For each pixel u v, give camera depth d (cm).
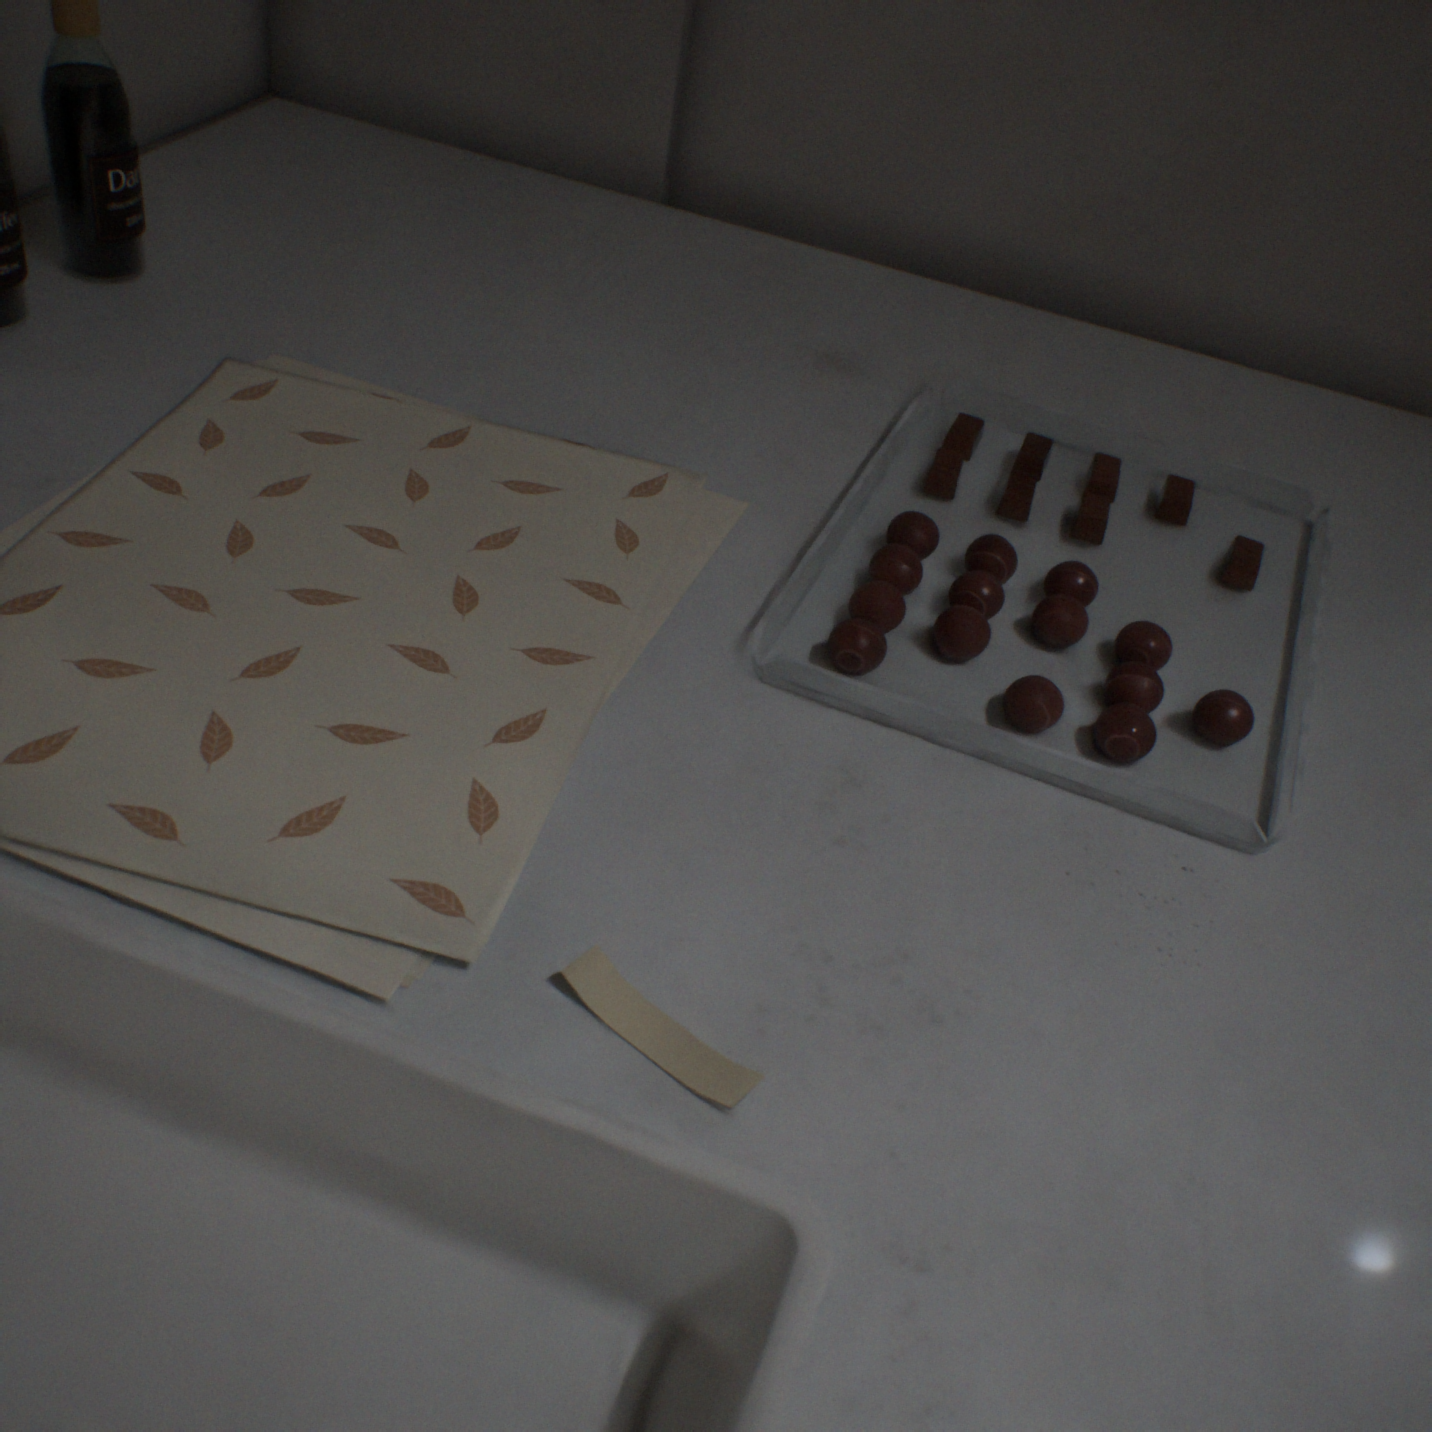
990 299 116.5
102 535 74.5
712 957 59.8
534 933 59.4
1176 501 91.4
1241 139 107.1
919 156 115.2
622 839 64.2
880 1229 51.3
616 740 69.2
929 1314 49.1
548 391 94.3
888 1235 51.2
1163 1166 55.1
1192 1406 48.0
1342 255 109.2
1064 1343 49.0
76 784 61.1
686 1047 56.0
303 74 126.1
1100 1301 50.4
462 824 62.6
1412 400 113.4
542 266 108.9
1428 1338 51.2
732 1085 54.4
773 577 81.7
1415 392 113.0
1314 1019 62.0
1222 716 74.0
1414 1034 62.2
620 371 97.9
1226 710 74.0
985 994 60.4
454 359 95.8
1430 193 105.0
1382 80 102.1
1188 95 106.6
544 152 123.0
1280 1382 49.1
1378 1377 49.8
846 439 95.2
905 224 118.5
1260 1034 60.9
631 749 68.8
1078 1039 59.3
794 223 121.5
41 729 63.3
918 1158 53.8
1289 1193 55.0
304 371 90.5
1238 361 116.1
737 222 123.0
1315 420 108.0
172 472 79.8
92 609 69.9
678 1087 54.6
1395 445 106.7
